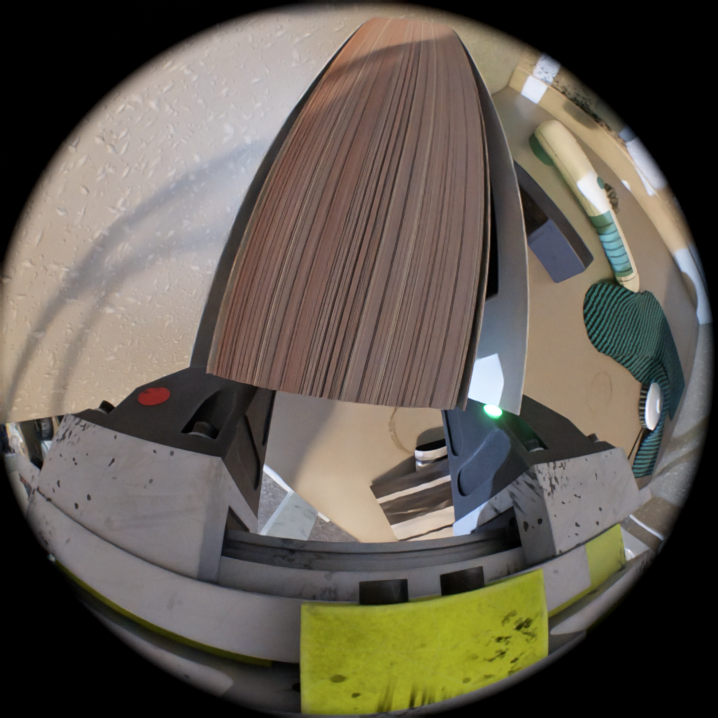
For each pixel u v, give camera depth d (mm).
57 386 100
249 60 64
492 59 158
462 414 79
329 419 275
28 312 59
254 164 138
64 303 82
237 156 122
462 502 69
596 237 246
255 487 67
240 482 50
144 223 104
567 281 252
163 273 144
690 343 216
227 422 50
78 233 69
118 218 87
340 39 77
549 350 255
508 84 251
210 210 141
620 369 243
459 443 80
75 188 51
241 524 53
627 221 236
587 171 166
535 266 256
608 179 237
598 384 247
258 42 55
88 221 70
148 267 129
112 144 53
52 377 93
